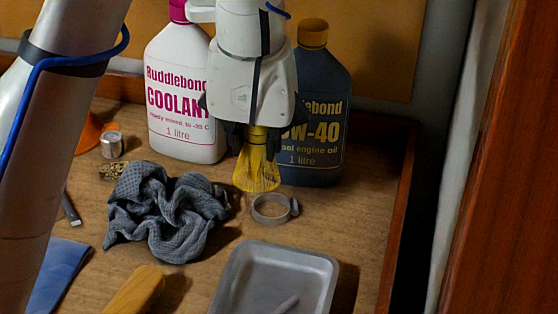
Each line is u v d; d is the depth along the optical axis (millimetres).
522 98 414
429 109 1169
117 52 470
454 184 808
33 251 491
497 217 464
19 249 479
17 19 1231
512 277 488
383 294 905
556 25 387
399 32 1090
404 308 1425
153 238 986
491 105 443
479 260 486
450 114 1166
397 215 1011
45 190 477
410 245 1334
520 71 405
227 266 964
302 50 1015
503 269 486
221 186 1121
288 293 964
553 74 402
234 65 867
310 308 947
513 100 416
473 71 829
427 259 1103
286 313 939
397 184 1141
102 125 1208
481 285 498
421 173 1241
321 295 962
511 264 482
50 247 996
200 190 1051
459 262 492
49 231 502
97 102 1271
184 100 1092
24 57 440
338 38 1118
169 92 1093
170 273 986
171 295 958
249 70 867
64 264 975
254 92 879
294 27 1124
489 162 443
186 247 996
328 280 976
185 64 1058
